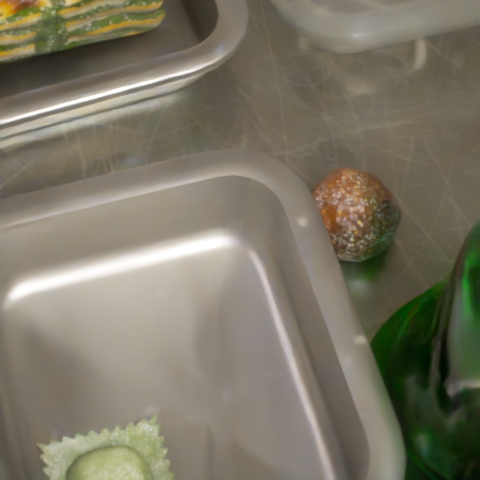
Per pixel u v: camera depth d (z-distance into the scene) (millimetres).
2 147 550
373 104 567
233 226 522
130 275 516
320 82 573
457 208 537
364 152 552
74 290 511
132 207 496
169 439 477
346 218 500
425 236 529
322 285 470
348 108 565
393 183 543
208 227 521
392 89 572
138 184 493
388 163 549
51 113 515
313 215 487
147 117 560
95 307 507
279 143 554
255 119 561
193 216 513
